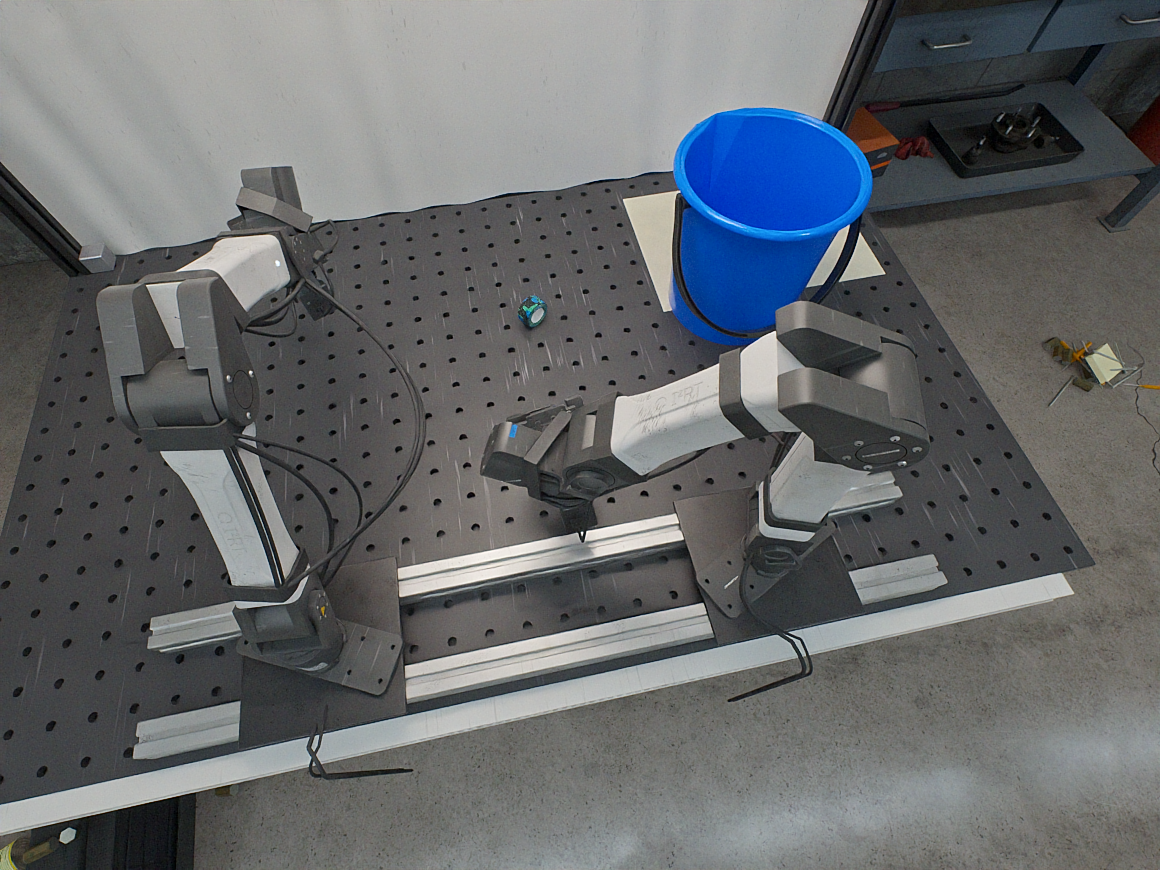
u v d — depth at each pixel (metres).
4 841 1.299
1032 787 1.314
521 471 0.612
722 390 0.448
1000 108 2.039
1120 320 1.930
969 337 1.907
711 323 0.917
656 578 0.817
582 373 0.983
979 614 0.790
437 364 0.997
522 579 0.811
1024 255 2.073
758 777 1.332
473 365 0.994
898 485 0.877
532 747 1.369
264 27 0.859
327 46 0.900
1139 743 1.352
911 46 1.371
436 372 0.989
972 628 1.478
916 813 1.295
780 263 0.821
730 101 1.111
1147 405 1.776
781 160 0.930
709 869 1.254
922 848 1.265
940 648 1.457
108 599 0.818
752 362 0.443
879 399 0.409
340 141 1.028
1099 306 1.959
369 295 1.072
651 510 0.865
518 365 0.993
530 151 1.119
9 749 0.730
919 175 1.953
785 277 0.852
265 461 0.914
